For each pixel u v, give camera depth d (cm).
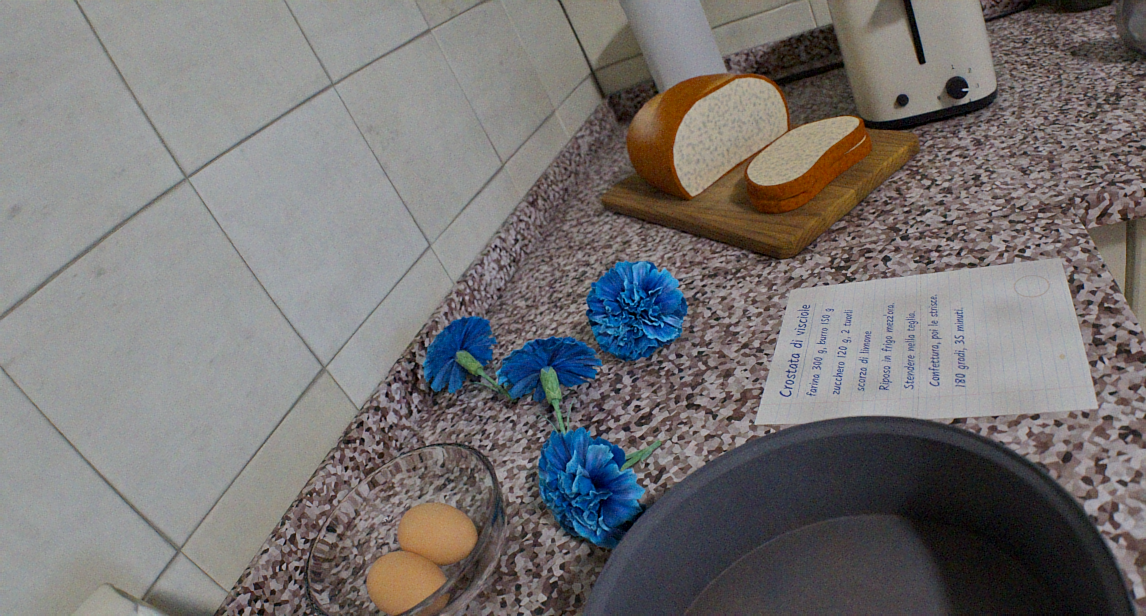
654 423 45.4
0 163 32.2
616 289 51.6
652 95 110.7
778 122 72.5
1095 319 33.7
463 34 80.2
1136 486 24.7
